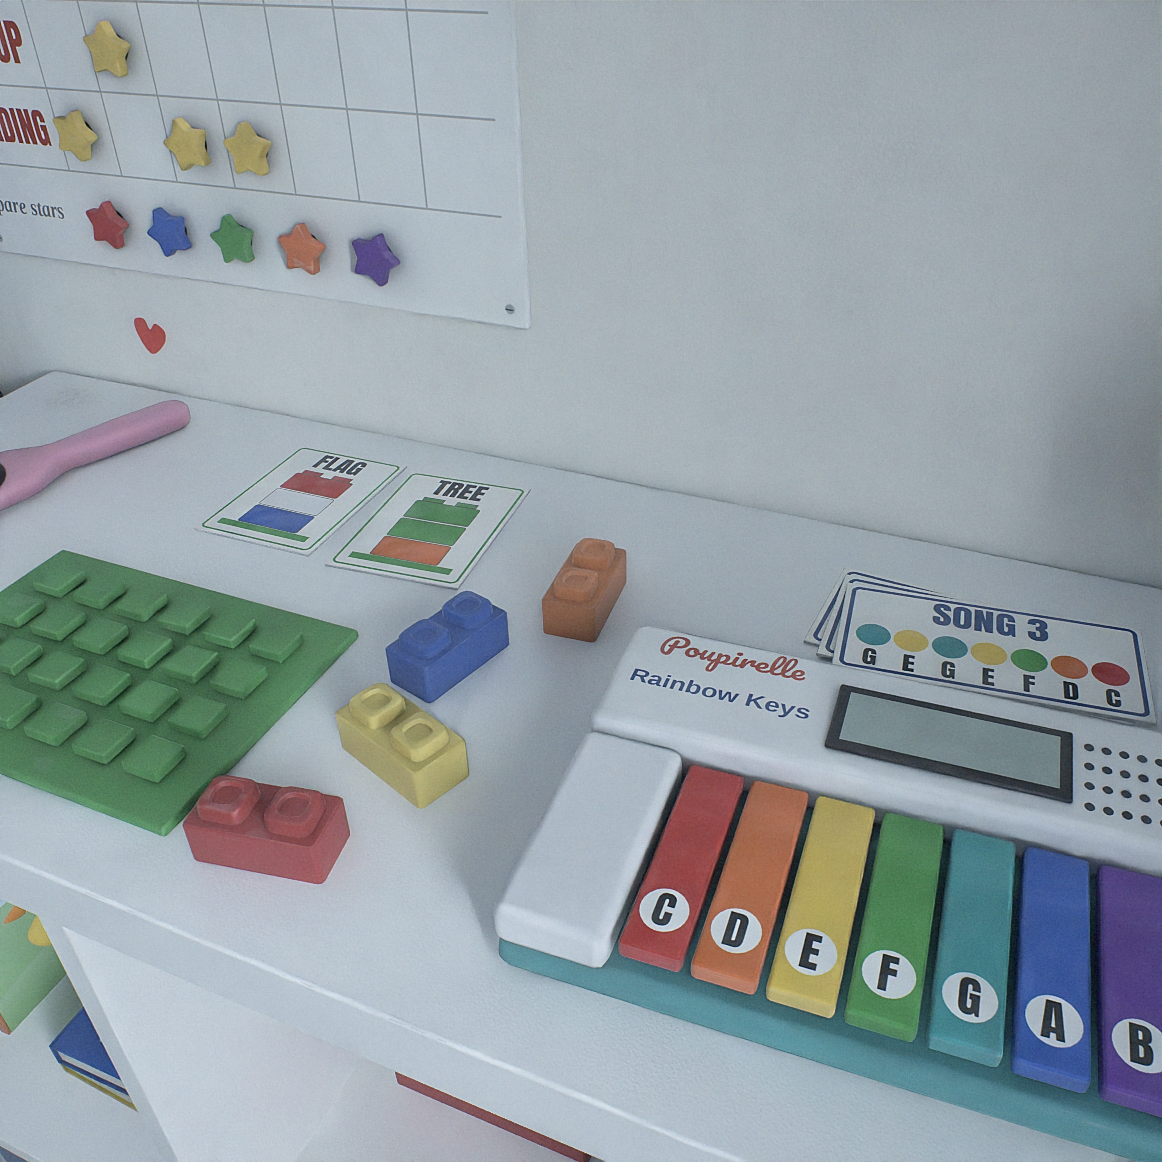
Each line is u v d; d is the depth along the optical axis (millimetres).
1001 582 594
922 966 355
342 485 693
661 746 443
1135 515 577
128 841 452
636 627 567
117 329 815
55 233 777
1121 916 369
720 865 414
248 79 643
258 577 613
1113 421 554
